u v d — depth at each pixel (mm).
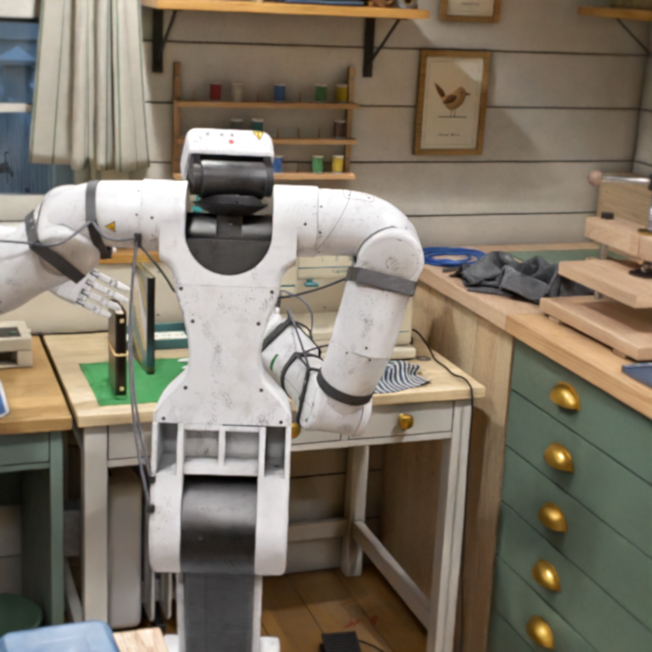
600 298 2575
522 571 2594
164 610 2915
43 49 2683
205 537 1744
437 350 2939
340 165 2982
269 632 3013
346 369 1777
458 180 3154
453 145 3114
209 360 1734
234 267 1724
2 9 2697
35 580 2721
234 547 1750
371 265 1733
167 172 2896
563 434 2406
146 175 2881
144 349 2564
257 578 1874
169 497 1738
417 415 2582
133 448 2389
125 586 2824
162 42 2737
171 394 1739
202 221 1731
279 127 2957
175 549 1748
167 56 2821
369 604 3171
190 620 1911
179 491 1738
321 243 1726
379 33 2975
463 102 3090
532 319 2529
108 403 2381
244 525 1746
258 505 1744
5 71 4149
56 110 2748
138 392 2450
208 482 1774
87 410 2341
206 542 1746
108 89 2707
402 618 3110
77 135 2712
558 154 3231
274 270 1719
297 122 2968
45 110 2731
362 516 3271
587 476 2329
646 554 2164
